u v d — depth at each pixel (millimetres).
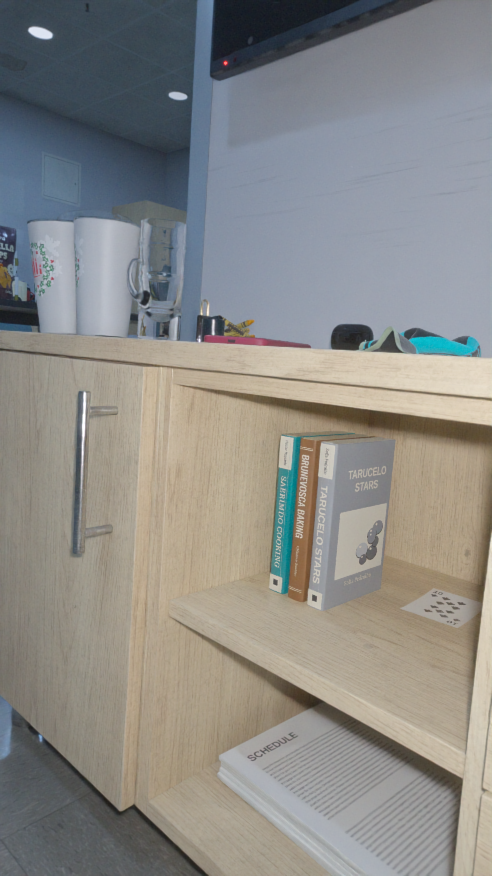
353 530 681
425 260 838
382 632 621
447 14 805
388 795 676
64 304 863
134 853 752
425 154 832
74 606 738
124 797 687
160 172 6881
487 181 777
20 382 808
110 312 822
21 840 762
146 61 4771
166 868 735
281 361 493
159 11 4067
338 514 657
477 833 400
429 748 456
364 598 707
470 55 786
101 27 4330
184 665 695
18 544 833
